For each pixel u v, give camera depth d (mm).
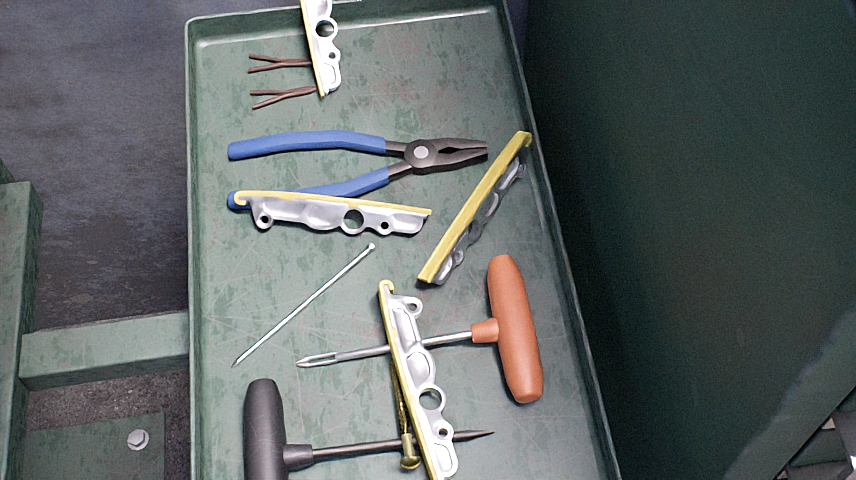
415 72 779
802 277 381
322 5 779
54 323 1285
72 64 896
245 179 730
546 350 659
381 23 805
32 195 729
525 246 699
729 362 474
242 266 693
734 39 417
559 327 667
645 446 655
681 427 567
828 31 337
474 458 622
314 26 771
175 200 1095
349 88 772
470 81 774
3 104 927
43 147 987
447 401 641
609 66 621
